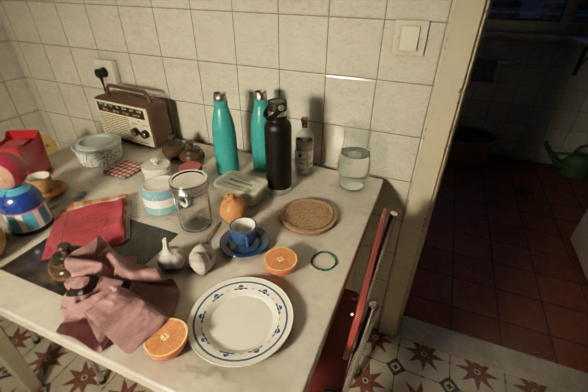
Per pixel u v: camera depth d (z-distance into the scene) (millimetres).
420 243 1168
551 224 2123
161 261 706
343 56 949
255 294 666
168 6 1073
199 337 579
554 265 1822
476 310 1572
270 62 1040
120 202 899
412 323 1505
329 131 1083
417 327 1488
